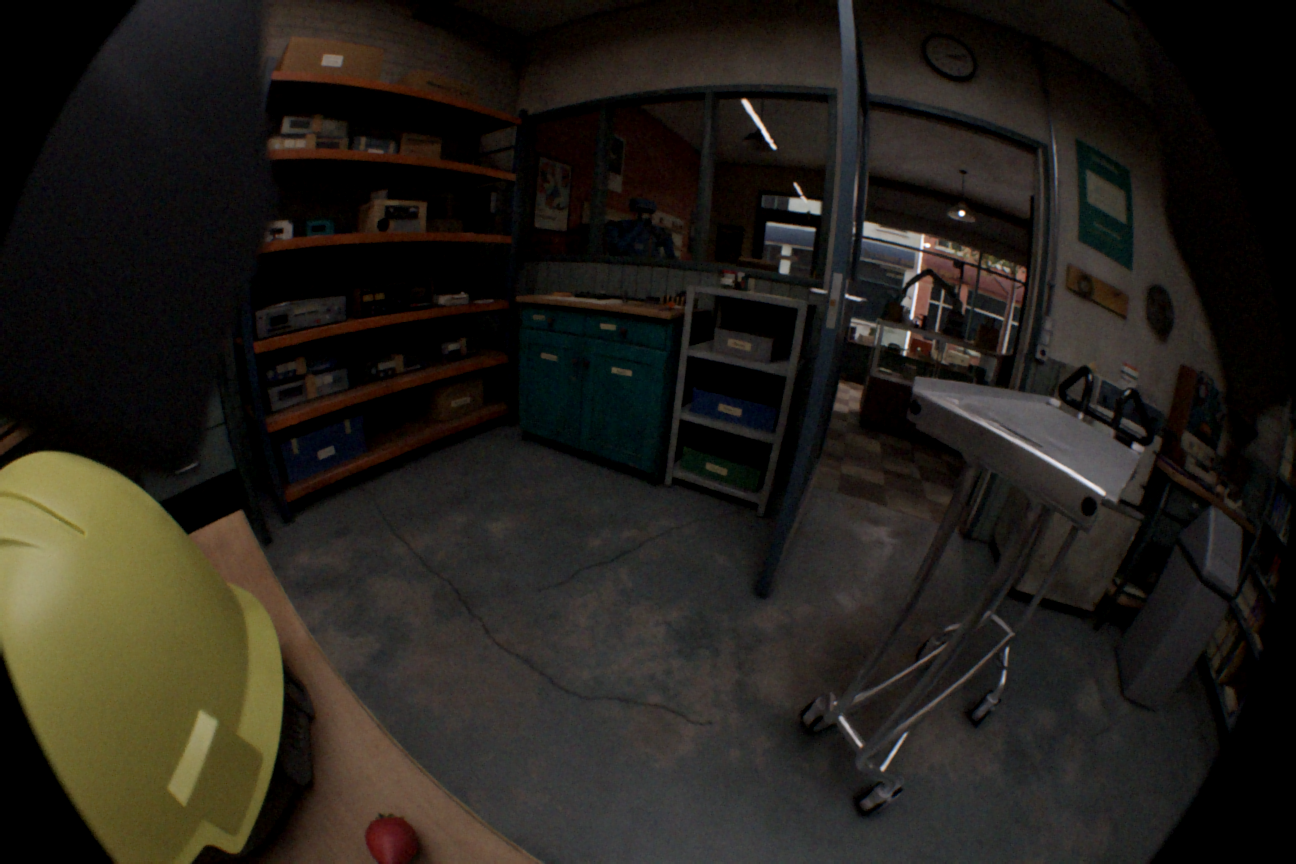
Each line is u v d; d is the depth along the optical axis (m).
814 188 4.769
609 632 1.194
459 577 1.334
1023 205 2.829
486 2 1.447
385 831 0.091
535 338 2.129
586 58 1.898
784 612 1.304
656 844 0.600
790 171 4.839
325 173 1.342
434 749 0.744
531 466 2.153
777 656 1.124
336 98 1.094
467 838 0.112
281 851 0.067
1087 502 0.232
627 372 1.921
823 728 0.872
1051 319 1.188
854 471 2.420
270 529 1.337
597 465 2.230
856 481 2.289
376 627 1.053
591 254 2.373
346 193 1.575
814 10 1.194
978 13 0.672
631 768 0.783
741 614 1.295
